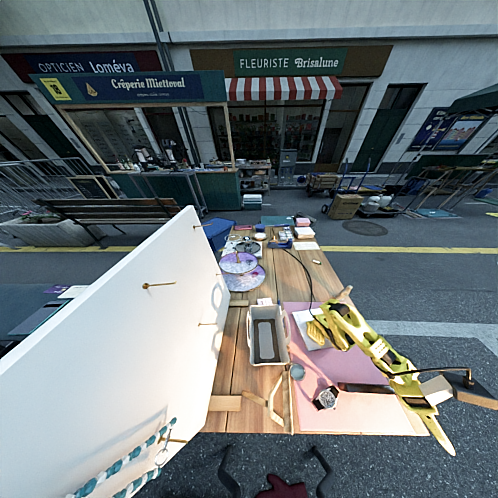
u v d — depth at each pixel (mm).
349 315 356
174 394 215
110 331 124
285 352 362
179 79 1732
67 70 4181
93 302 112
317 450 652
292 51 3905
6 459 74
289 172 4531
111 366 125
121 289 134
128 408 141
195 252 286
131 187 2790
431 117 4930
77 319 102
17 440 77
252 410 357
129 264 143
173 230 215
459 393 232
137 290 152
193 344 276
